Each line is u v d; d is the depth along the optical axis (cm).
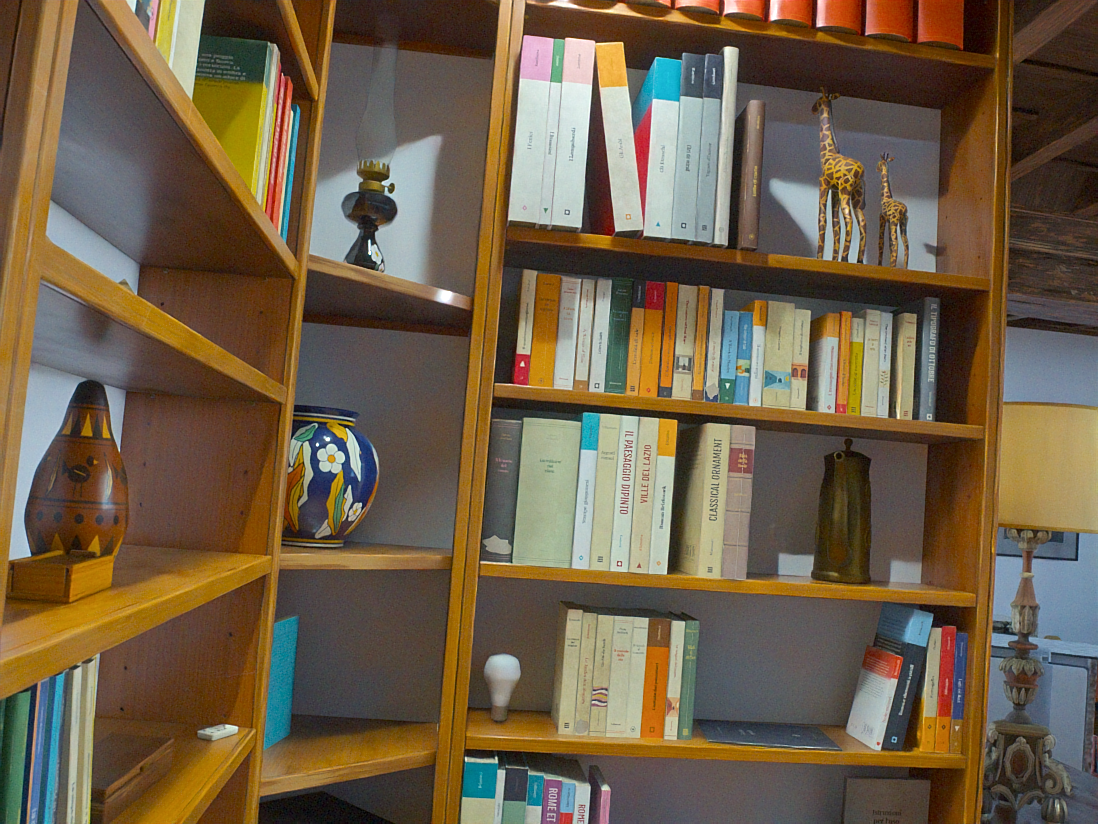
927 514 173.8
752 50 163.3
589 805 156.4
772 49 162.3
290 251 117.2
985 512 155.5
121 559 101.1
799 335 157.6
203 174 82.2
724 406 152.4
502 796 144.8
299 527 138.3
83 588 70.5
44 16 44.5
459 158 170.0
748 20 157.0
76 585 68.7
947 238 174.6
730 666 169.3
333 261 131.7
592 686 151.1
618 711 151.0
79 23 54.7
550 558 147.9
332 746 143.2
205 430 121.9
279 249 110.0
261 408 122.8
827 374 157.8
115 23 54.6
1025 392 521.6
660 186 150.9
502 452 148.4
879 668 158.9
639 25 157.9
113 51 58.4
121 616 64.7
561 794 146.5
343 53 169.0
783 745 151.3
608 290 154.8
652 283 155.4
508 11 152.4
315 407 140.4
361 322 165.1
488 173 150.4
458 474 162.3
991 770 176.8
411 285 141.7
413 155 169.1
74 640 56.2
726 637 169.6
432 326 166.4
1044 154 275.4
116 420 118.4
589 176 167.2
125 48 57.8
